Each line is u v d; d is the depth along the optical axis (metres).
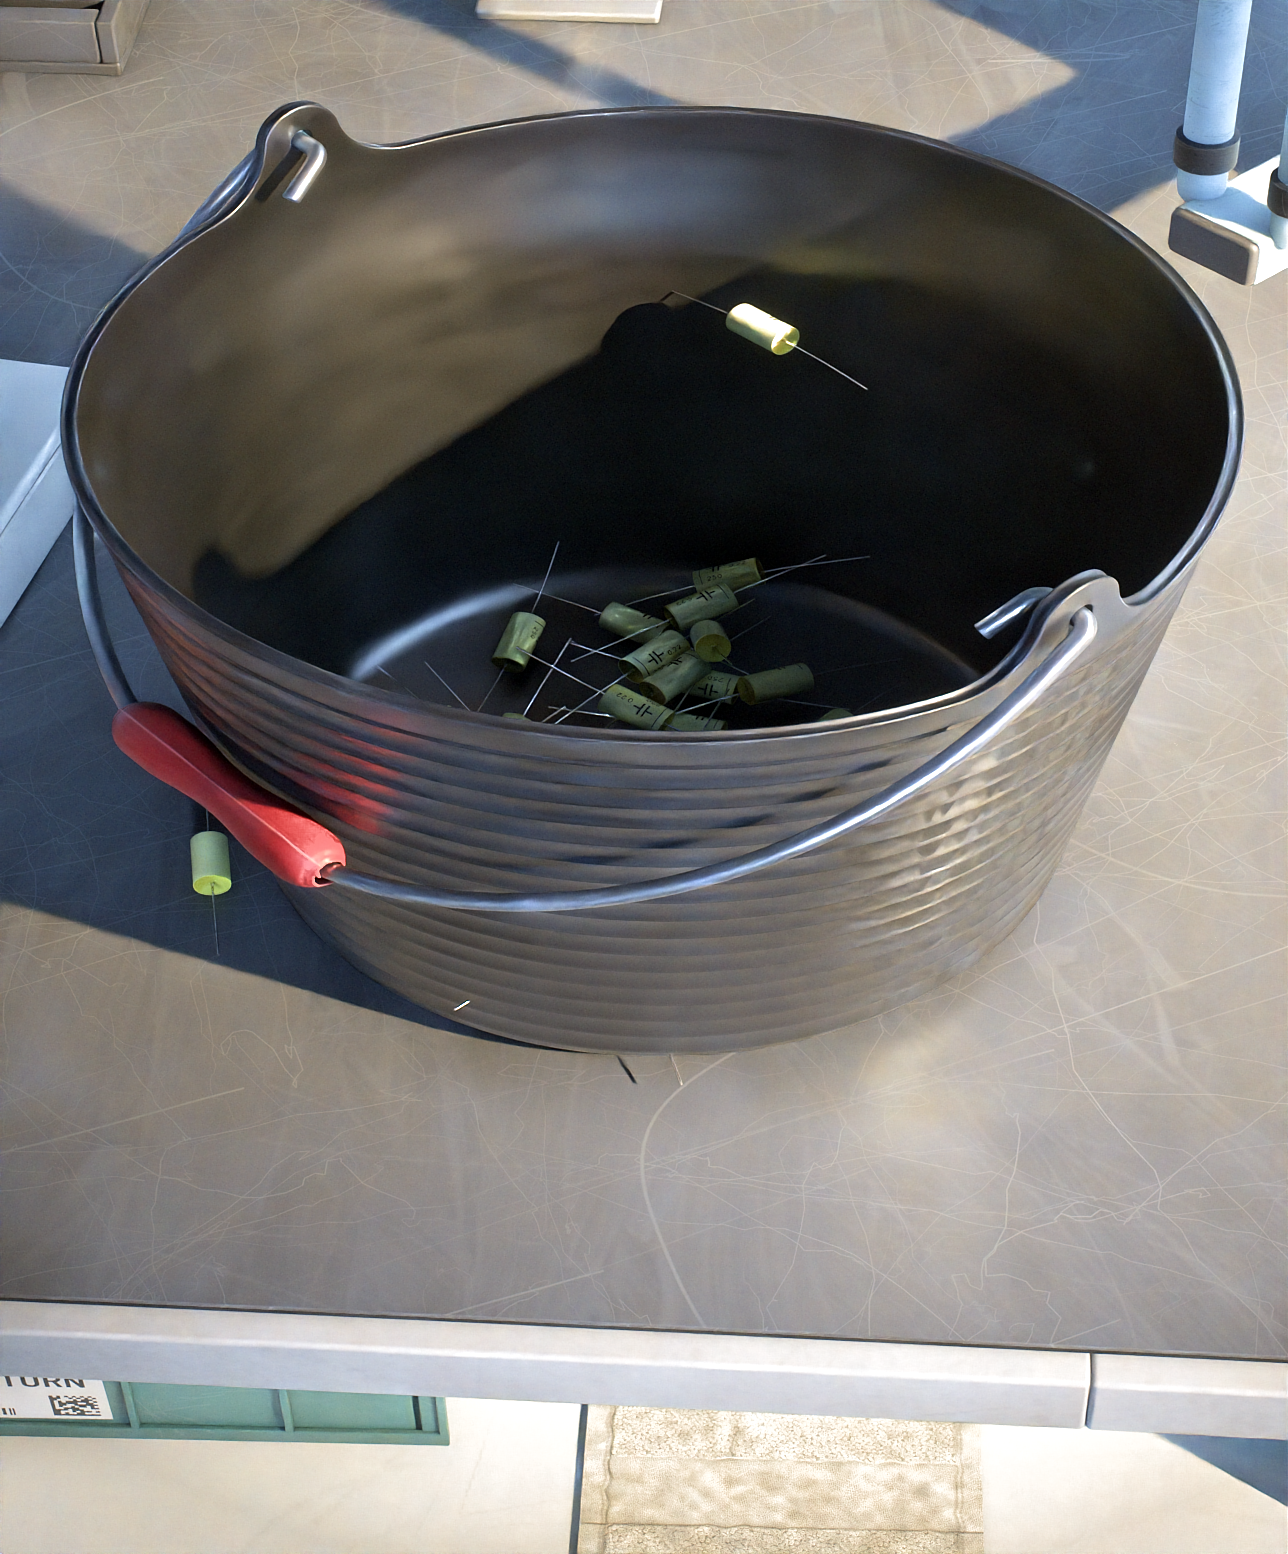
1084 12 1.620
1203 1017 1.130
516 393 1.240
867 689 1.249
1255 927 1.162
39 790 1.216
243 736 1.028
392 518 1.243
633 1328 1.038
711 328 1.230
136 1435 1.684
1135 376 1.126
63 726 1.242
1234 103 1.323
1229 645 1.273
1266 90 1.567
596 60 1.590
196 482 1.148
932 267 1.183
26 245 1.477
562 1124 1.097
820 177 1.186
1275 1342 1.030
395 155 1.168
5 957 1.154
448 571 1.271
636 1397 1.045
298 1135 1.094
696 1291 1.046
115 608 1.292
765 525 1.278
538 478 1.264
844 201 1.187
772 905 1.024
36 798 1.213
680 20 1.617
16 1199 1.075
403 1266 1.054
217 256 1.138
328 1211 1.070
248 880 1.181
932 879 1.046
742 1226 1.065
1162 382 1.111
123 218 1.492
